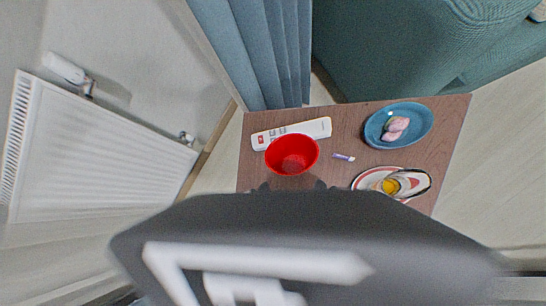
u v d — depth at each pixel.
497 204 0.716
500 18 0.255
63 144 0.448
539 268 0.707
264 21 0.364
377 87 0.491
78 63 0.434
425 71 0.360
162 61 0.568
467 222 0.754
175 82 0.643
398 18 0.337
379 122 0.329
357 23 0.419
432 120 0.285
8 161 0.426
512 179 0.691
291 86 0.617
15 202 0.448
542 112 0.641
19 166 0.410
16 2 0.326
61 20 0.375
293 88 0.681
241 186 0.443
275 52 0.491
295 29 0.442
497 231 0.728
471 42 0.287
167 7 0.490
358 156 0.355
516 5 0.245
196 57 0.641
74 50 0.415
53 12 0.362
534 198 0.681
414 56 0.355
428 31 0.308
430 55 0.330
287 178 0.405
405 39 0.349
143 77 0.557
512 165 0.685
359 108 0.342
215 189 1.106
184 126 0.806
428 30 0.308
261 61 0.474
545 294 0.544
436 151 0.316
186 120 0.792
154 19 0.486
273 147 0.331
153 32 0.503
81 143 0.473
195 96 0.746
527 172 0.676
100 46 0.443
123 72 0.511
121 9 0.429
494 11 0.252
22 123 0.380
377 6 0.356
